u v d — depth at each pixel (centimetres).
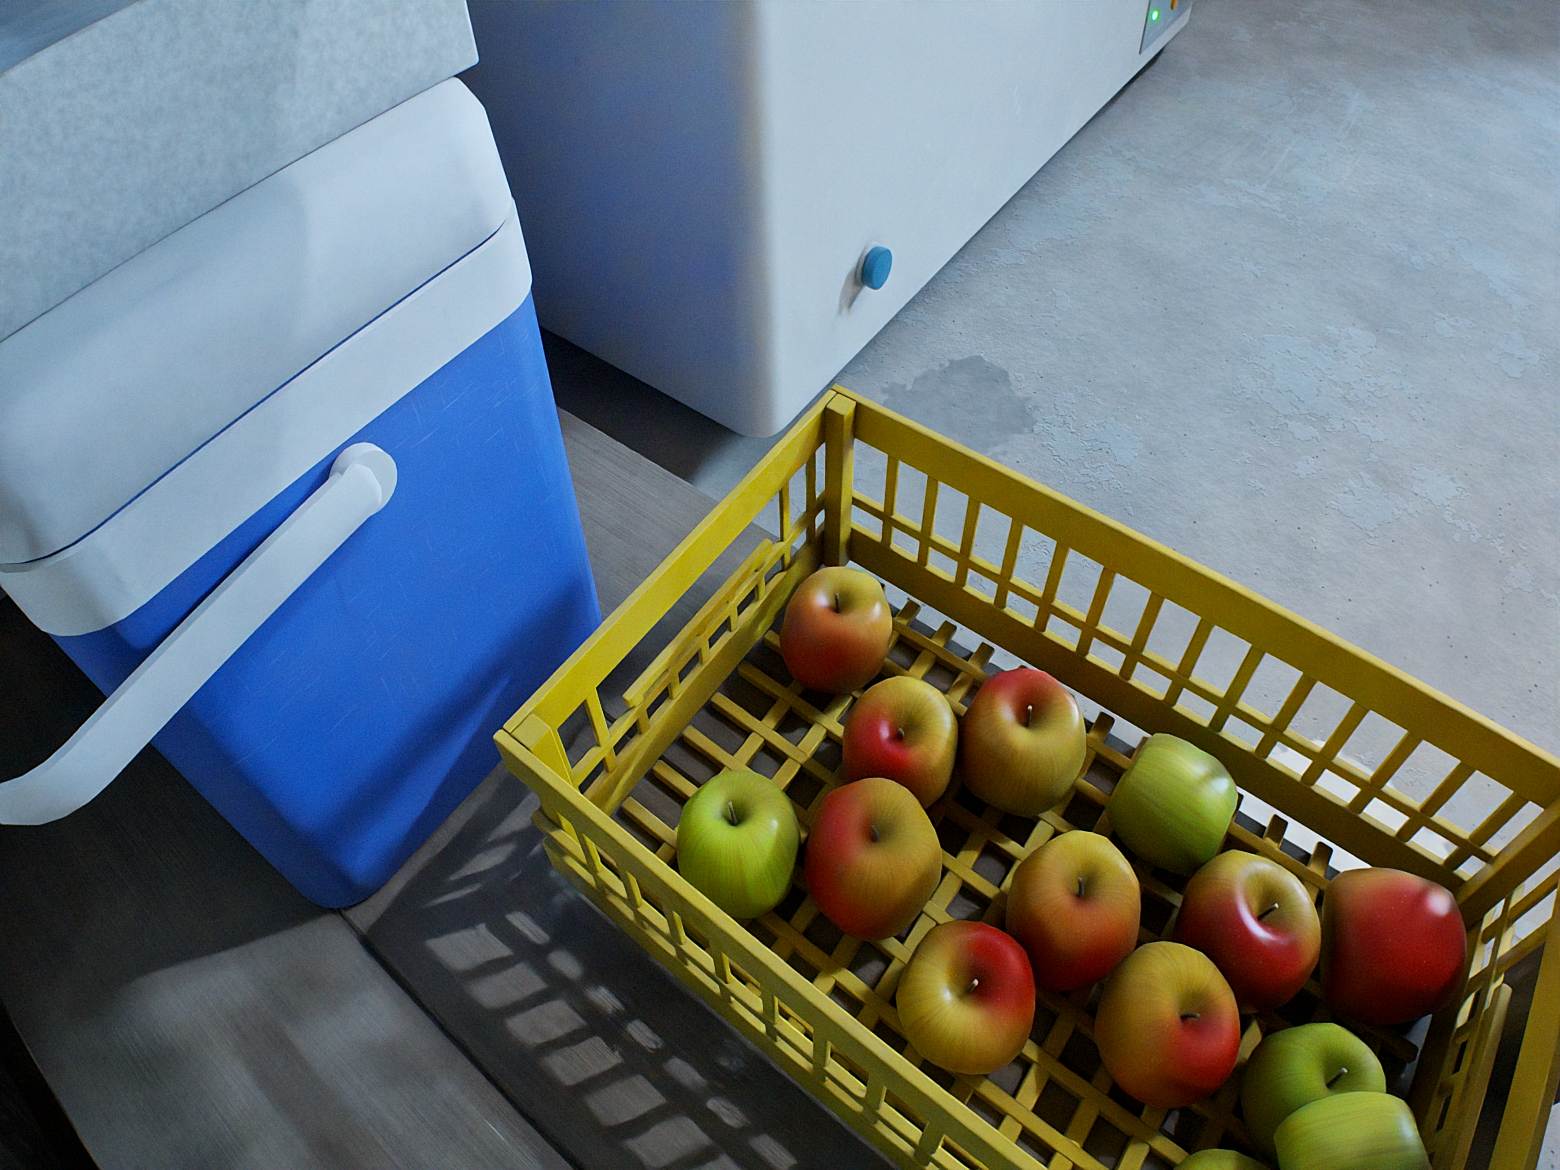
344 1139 45.5
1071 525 50.0
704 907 37.5
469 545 46.9
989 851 53.2
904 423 53.6
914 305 103.1
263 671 39.5
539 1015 49.0
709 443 91.7
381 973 50.6
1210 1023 41.4
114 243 30.4
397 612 44.7
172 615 34.6
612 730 51.1
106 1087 47.0
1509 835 63.7
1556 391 91.4
